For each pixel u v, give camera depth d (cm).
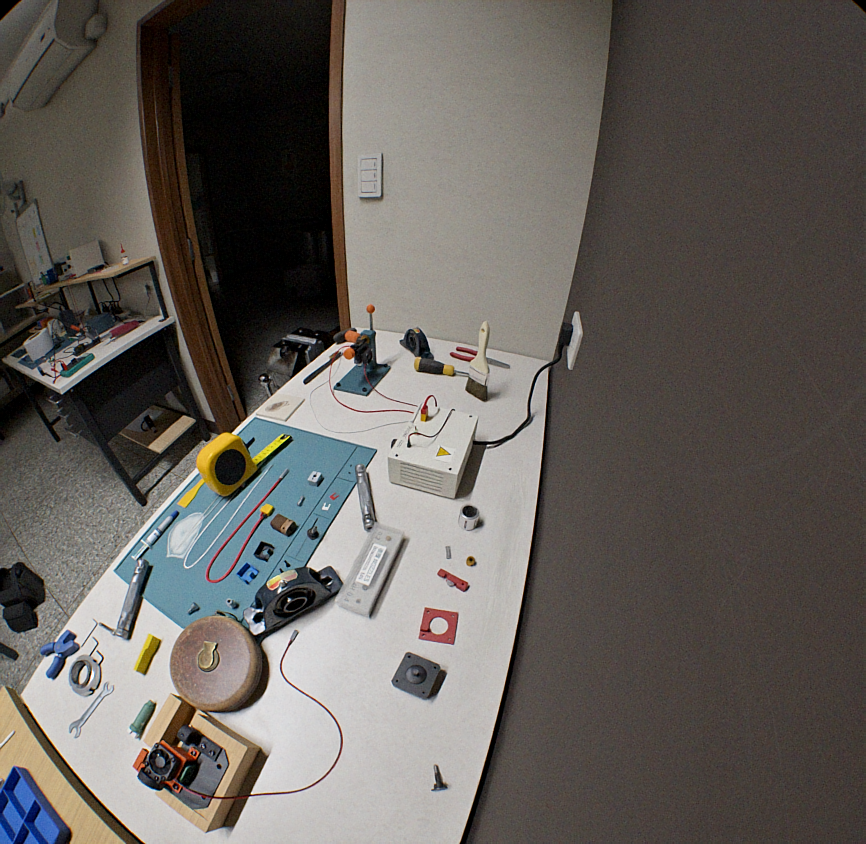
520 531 49.2
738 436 9.7
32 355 95.8
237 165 359.0
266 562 42.2
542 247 73.5
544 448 68.8
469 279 84.5
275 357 139.2
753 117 6.7
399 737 27.7
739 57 5.8
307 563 43.2
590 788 9.9
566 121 52.0
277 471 55.2
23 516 108.7
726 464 10.1
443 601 40.5
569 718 15.8
